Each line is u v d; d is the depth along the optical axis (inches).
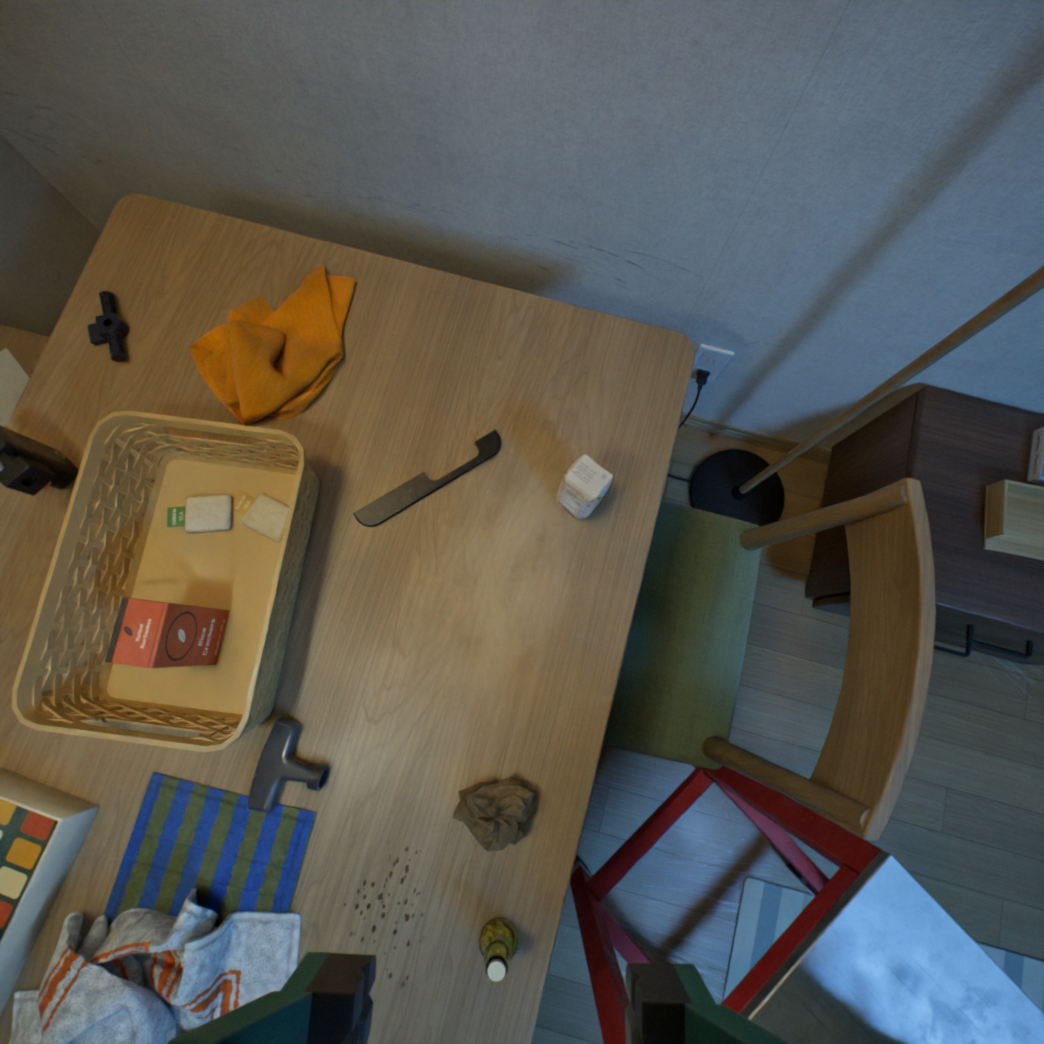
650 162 29.91
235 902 23.31
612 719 35.09
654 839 42.52
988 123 23.83
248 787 24.27
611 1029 27.11
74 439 27.15
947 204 27.75
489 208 36.22
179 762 24.41
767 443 56.88
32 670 21.60
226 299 28.77
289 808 24.05
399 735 24.82
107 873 23.50
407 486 26.63
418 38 26.85
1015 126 23.67
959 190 26.92
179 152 38.95
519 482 27.20
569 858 23.99
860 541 28.51
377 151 34.17
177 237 29.41
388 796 24.32
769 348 42.33
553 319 28.95
